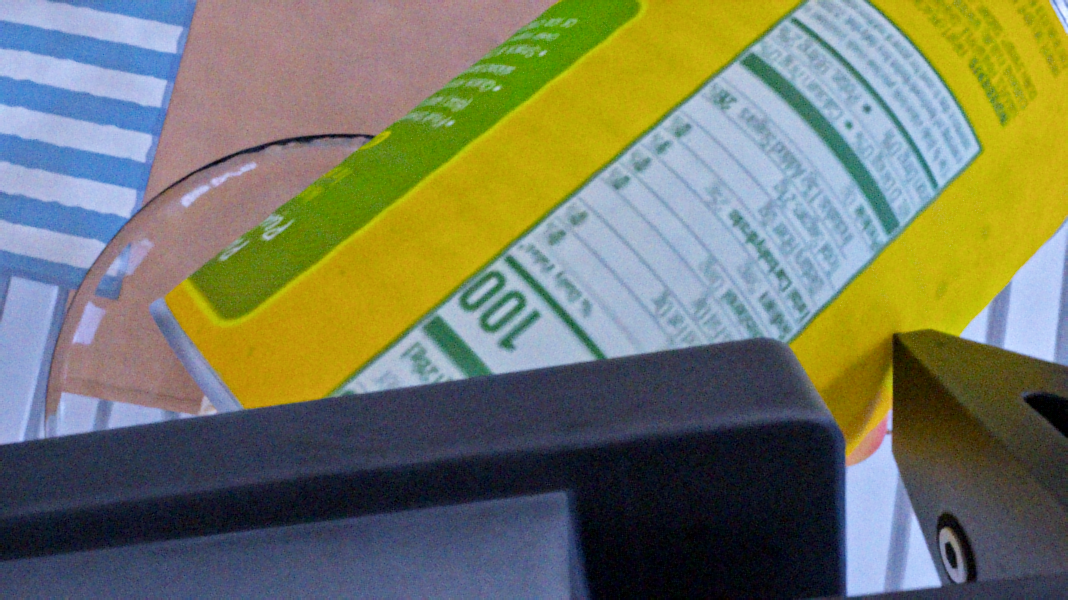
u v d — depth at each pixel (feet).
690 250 0.261
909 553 1.395
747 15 0.293
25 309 1.500
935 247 0.296
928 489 0.283
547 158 0.271
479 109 0.295
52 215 1.512
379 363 0.241
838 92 0.282
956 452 0.255
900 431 0.303
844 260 0.277
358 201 0.281
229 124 1.520
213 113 1.523
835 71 0.284
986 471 0.236
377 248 0.263
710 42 0.289
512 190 0.266
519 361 0.244
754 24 0.291
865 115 0.282
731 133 0.273
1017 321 1.430
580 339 0.248
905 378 0.289
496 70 0.314
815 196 0.274
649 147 0.270
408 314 0.248
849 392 0.293
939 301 0.308
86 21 1.550
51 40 1.549
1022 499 0.217
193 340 0.258
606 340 0.250
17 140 1.531
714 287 0.260
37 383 1.494
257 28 1.538
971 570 0.255
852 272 0.279
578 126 0.277
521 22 1.519
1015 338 1.427
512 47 0.327
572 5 0.334
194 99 1.528
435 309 0.248
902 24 0.293
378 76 1.519
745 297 0.264
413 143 0.296
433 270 0.254
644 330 0.253
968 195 0.299
